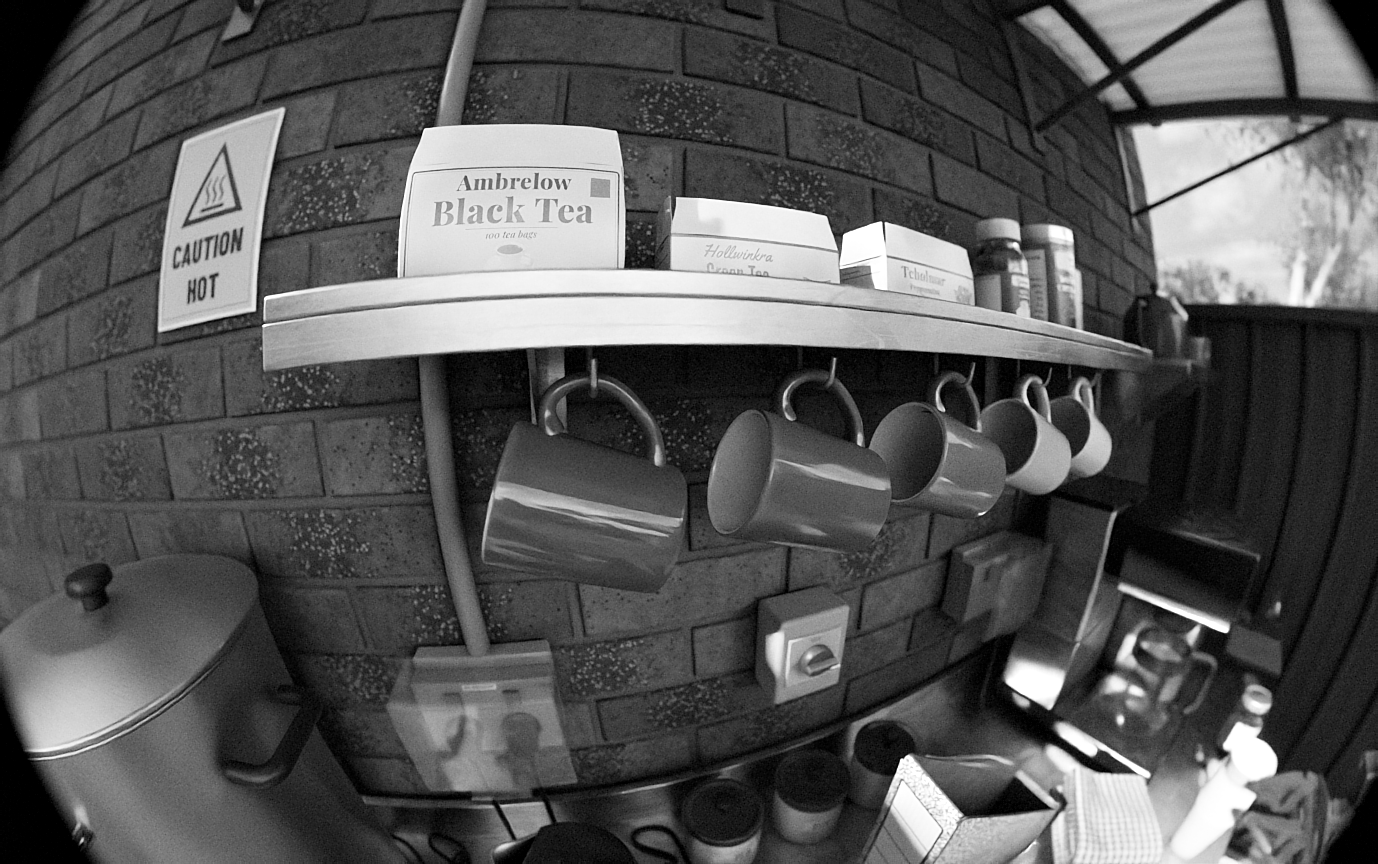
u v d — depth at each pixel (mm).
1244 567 237
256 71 191
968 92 490
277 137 223
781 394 250
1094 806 275
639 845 398
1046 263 408
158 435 219
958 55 477
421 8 250
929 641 601
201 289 218
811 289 190
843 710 564
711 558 447
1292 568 421
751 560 460
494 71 297
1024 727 520
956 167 492
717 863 351
